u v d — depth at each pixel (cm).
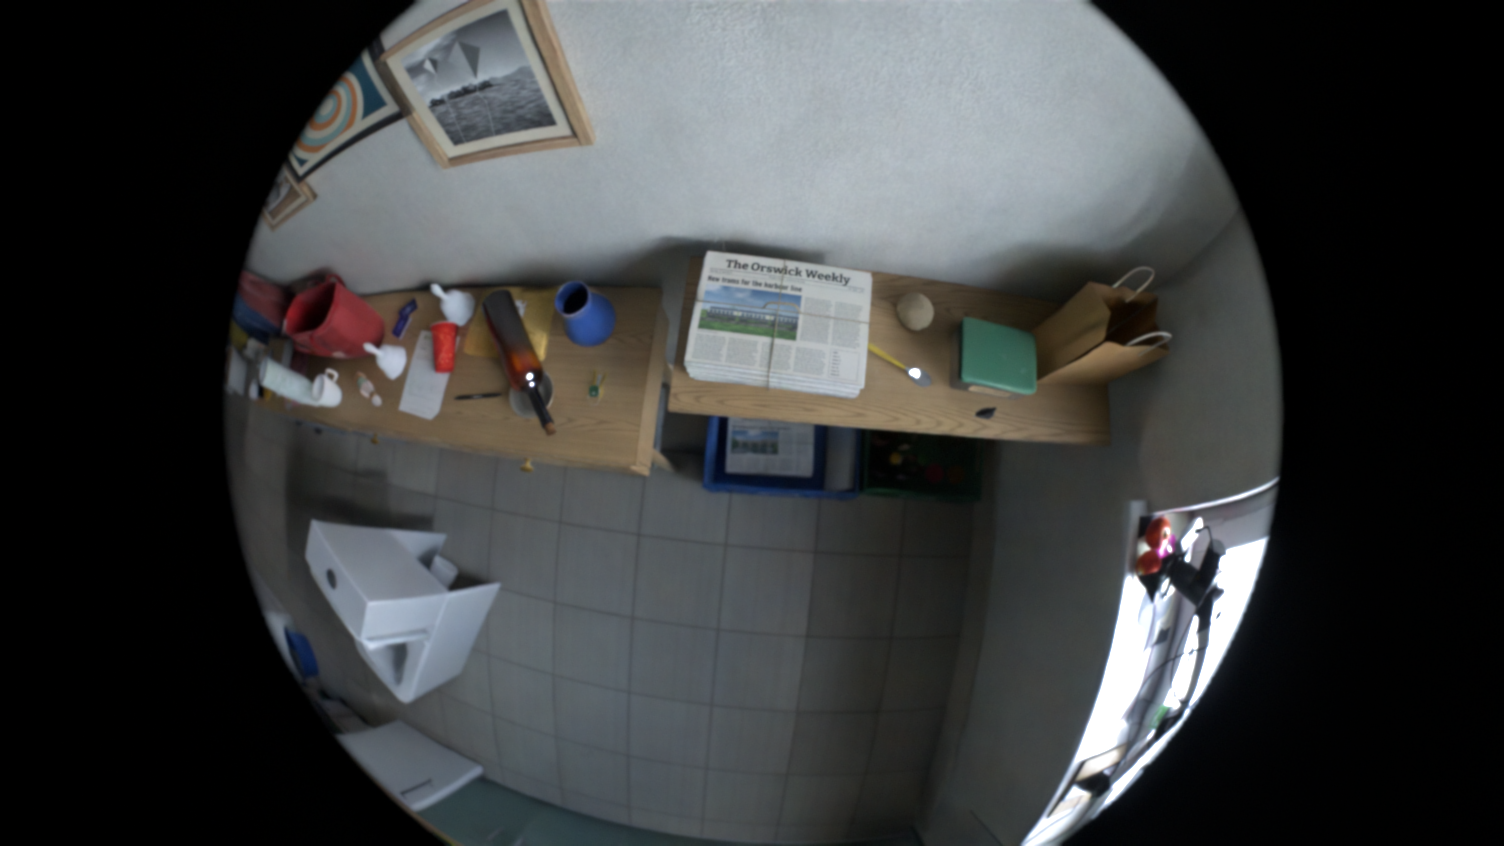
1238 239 37.3
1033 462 134.6
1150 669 66.9
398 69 35.1
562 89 48.6
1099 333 66.6
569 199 77.1
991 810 93.0
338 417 103.4
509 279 108.8
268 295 81.6
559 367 104.4
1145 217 55.4
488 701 159.6
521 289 107.4
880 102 51.2
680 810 149.5
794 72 48.2
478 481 179.5
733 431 173.9
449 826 78.3
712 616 168.6
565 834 116.8
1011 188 61.8
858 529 174.1
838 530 174.2
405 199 70.5
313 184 53.2
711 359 81.0
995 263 83.9
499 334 95.9
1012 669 120.3
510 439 101.3
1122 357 69.7
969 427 88.0
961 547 171.6
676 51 45.4
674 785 152.7
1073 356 74.4
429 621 123.5
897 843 128.3
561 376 104.0
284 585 164.5
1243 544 46.4
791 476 177.3
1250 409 41.5
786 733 158.0
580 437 101.1
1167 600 70.3
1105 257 71.3
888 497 175.7
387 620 98.9
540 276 107.3
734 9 38.6
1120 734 63.3
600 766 154.2
